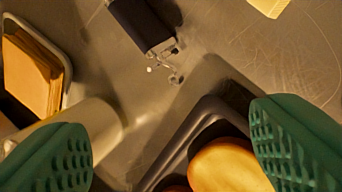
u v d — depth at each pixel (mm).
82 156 68
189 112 294
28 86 393
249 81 241
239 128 244
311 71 210
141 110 335
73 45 351
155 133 339
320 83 210
